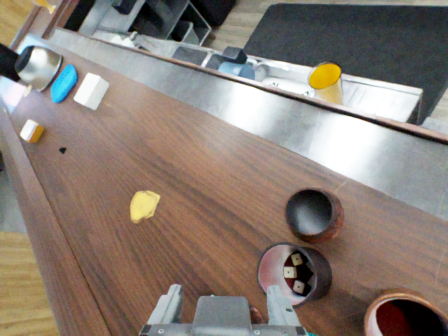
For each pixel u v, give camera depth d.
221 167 0.561
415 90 0.681
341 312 0.360
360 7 1.714
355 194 0.398
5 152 1.339
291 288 0.398
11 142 1.372
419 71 1.390
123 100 0.896
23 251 2.740
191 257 0.529
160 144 0.704
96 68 1.118
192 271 0.517
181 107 0.706
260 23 2.198
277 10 2.136
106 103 0.960
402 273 0.337
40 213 0.919
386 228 0.362
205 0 2.250
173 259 0.553
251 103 0.609
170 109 0.730
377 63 1.529
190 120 0.668
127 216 0.683
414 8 1.512
